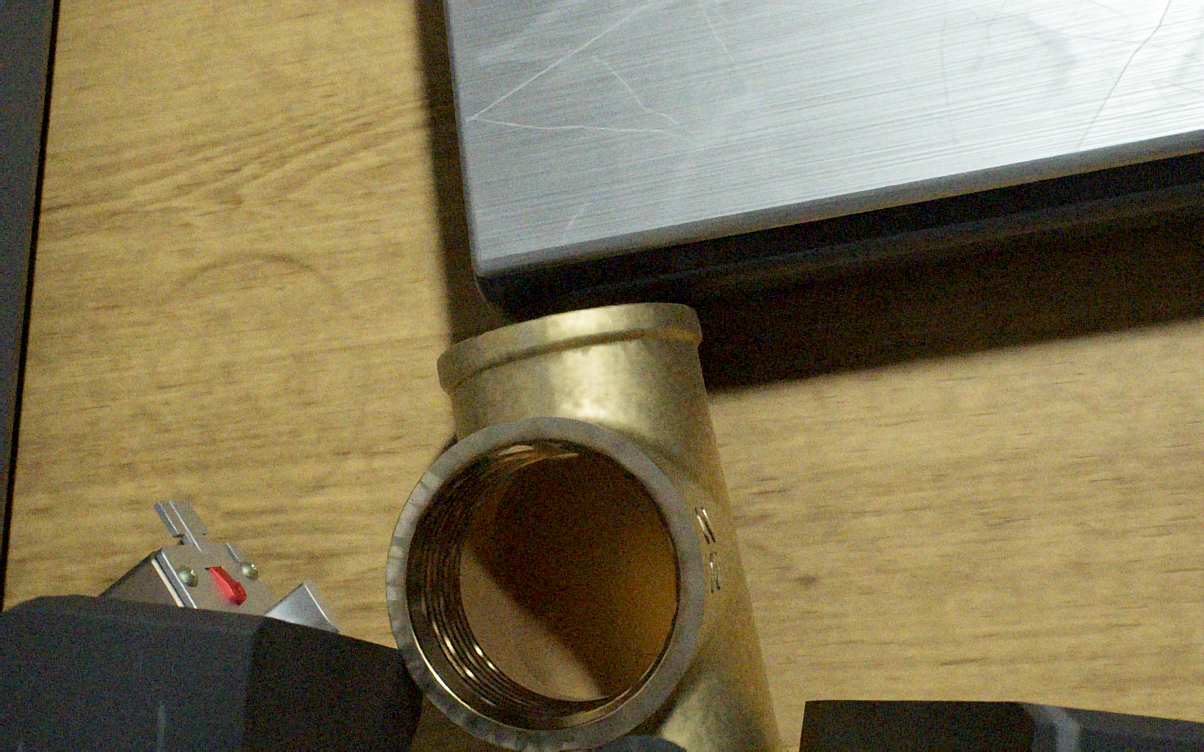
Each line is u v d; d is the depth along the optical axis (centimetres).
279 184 26.6
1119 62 18.4
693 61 19.9
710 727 19.0
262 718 12.8
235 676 12.1
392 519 25.1
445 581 19.0
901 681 22.5
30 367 27.5
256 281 26.4
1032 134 18.5
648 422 19.8
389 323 25.6
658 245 19.9
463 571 19.8
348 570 25.2
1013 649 22.1
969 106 18.8
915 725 15.2
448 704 17.4
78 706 12.1
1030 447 22.4
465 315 25.2
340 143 26.3
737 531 23.5
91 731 12.2
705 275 20.9
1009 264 22.9
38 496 27.1
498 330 19.9
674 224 19.7
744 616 20.3
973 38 18.9
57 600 12.4
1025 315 22.7
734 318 23.9
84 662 12.1
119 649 12.1
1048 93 18.5
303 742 14.1
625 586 23.4
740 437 23.7
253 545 25.8
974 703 13.8
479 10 20.9
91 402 27.1
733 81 19.7
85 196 27.7
